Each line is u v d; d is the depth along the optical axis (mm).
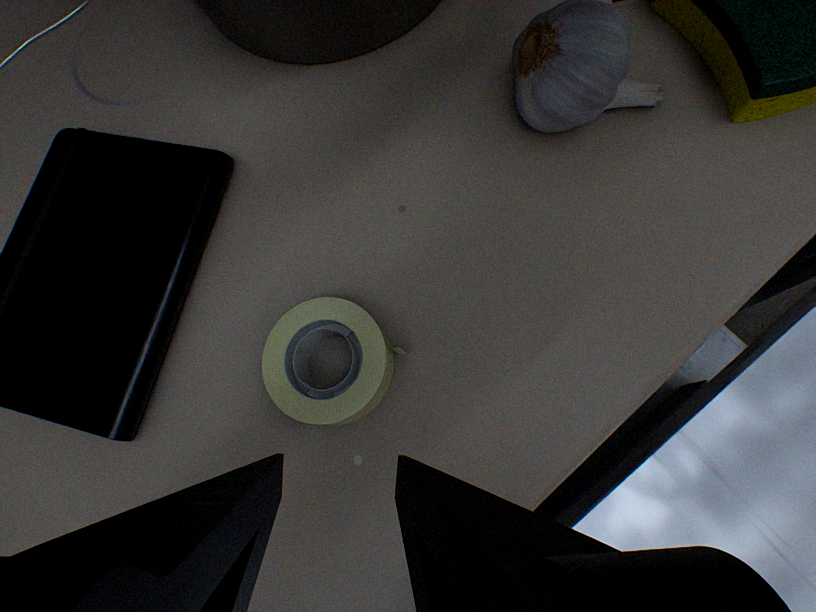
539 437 208
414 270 236
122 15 309
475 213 239
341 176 256
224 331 242
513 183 241
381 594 201
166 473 227
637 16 256
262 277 247
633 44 252
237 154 269
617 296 219
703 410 341
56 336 237
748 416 336
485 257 233
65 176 262
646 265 221
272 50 267
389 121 260
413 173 250
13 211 280
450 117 256
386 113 262
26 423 244
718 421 338
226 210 260
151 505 72
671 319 213
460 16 272
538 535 68
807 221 216
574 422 208
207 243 256
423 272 235
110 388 226
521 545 64
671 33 250
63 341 236
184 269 241
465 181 245
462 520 72
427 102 260
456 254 235
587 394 210
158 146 259
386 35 265
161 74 292
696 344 210
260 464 97
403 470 105
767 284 709
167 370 241
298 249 248
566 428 208
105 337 233
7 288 248
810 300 364
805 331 345
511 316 224
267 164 264
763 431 333
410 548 96
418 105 260
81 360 232
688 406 376
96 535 61
